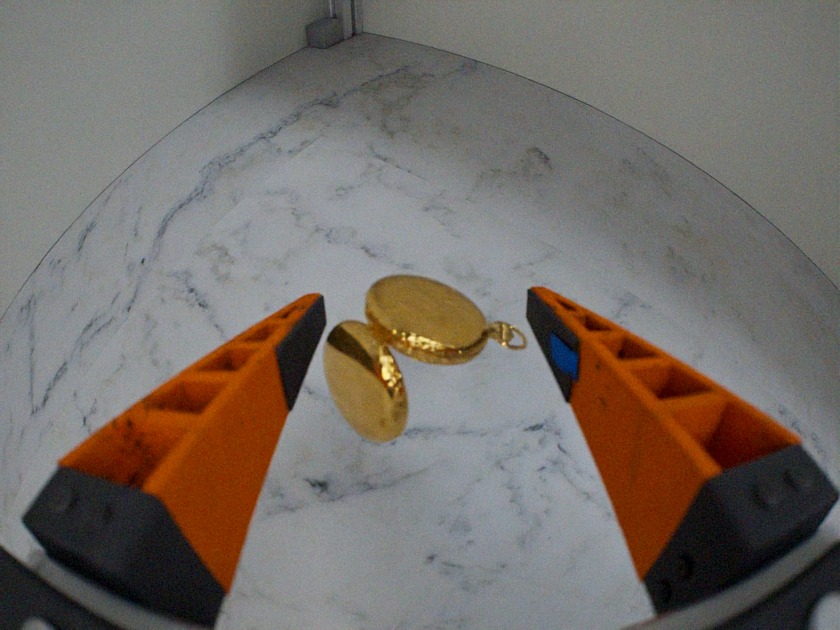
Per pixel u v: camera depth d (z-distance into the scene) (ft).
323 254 0.907
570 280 0.894
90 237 0.950
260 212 0.970
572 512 0.651
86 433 0.664
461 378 0.776
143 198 1.022
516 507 0.659
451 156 1.095
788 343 0.839
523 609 0.562
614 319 0.849
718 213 1.070
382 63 1.390
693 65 0.897
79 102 0.760
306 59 1.427
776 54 0.625
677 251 0.969
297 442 0.705
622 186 1.080
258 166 1.070
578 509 0.654
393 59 1.410
